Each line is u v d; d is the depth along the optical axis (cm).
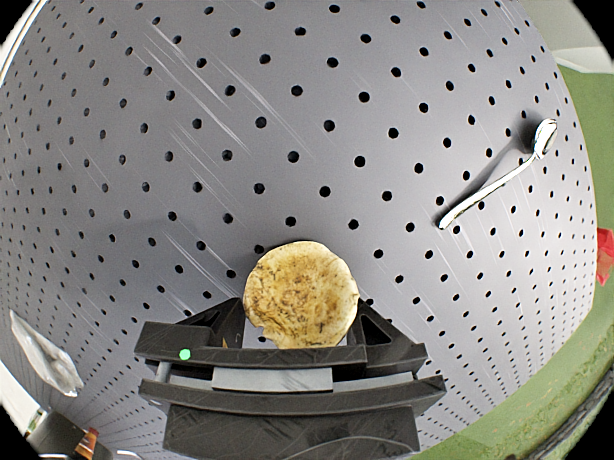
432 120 13.0
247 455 5.3
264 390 7.1
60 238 14.8
